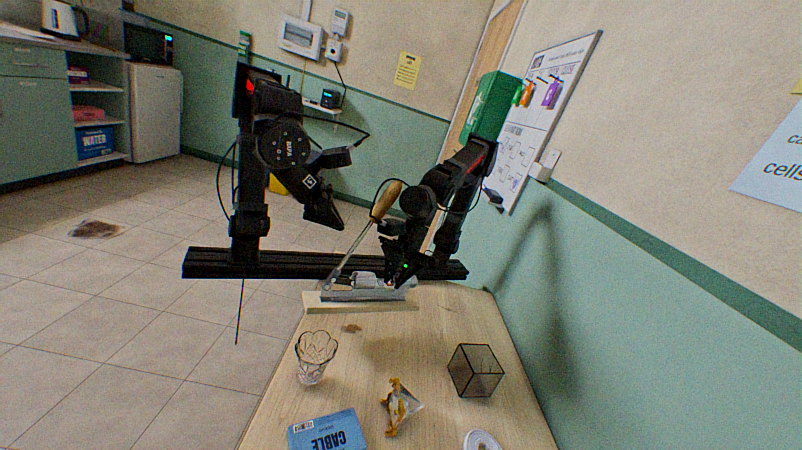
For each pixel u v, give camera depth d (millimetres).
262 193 681
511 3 2015
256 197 674
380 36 2720
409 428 530
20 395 976
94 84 2144
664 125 571
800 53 398
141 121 2444
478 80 2316
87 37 2192
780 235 366
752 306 370
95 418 984
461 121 2517
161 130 2678
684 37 585
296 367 567
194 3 2620
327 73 2840
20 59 1614
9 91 1608
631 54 718
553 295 739
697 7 576
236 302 1597
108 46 2215
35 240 1546
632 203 591
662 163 552
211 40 2730
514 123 1290
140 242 1772
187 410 1085
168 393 1115
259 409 481
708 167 471
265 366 1328
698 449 382
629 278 548
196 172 2833
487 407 621
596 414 534
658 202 537
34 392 994
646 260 526
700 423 388
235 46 2751
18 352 1081
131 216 1959
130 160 2533
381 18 2665
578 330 630
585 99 850
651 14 691
